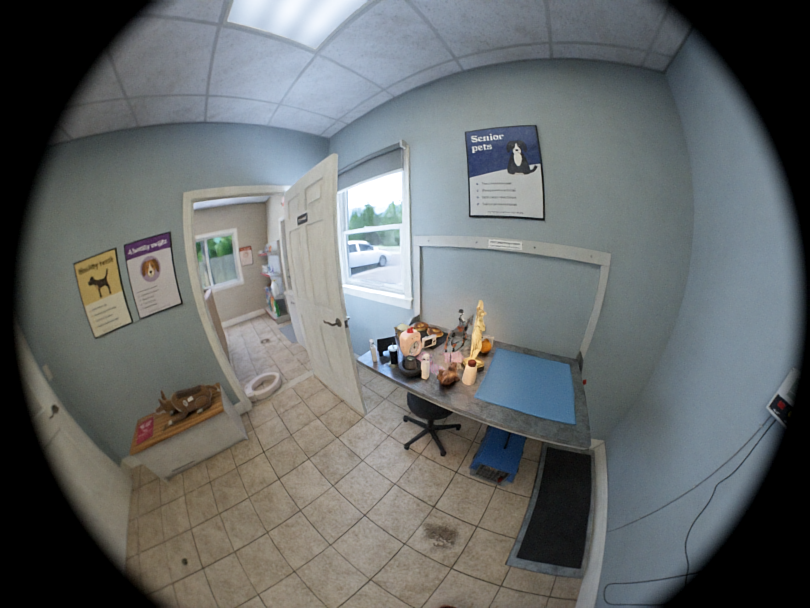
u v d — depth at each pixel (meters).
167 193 0.458
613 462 0.453
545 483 0.653
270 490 0.632
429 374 0.818
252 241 3.275
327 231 1.015
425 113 0.900
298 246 1.322
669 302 0.369
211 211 2.249
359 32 0.279
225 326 2.983
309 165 1.440
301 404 1.516
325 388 1.781
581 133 0.451
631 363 0.573
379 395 1.740
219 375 1.052
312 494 0.710
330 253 1.049
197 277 0.854
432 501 0.743
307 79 0.562
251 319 3.479
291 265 1.506
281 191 1.302
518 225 0.867
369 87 0.793
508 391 0.659
